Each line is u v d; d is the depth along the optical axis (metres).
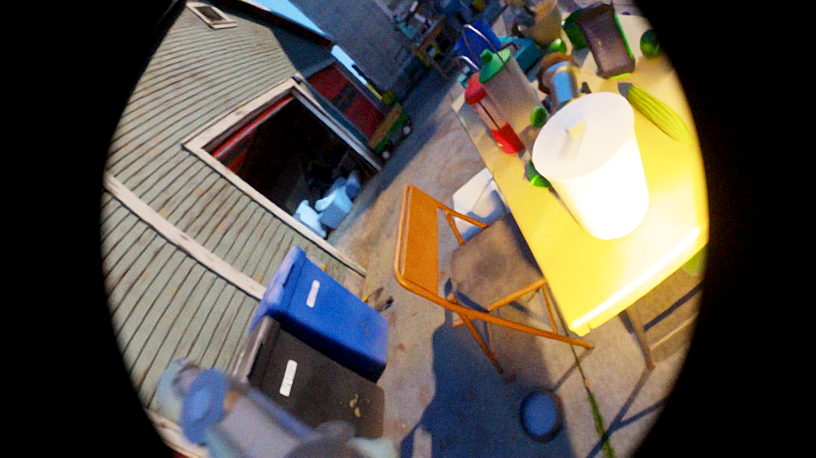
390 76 7.256
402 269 0.698
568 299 0.367
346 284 2.631
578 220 0.373
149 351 1.131
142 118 1.733
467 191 1.494
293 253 1.608
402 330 1.863
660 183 0.315
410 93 6.957
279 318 1.367
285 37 4.970
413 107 5.610
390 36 6.623
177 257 1.534
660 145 0.336
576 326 0.340
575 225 0.418
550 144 0.345
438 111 3.937
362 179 5.710
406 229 0.805
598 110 0.296
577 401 0.788
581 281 0.363
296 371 1.246
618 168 0.264
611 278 0.325
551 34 0.735
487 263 0.909
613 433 0.637
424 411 1.318
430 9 6.118
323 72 5.712
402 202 0.884
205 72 2.633
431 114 4.161
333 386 1.364
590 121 0.299
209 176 2.061
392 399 1.557
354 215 4.795
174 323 1.327
